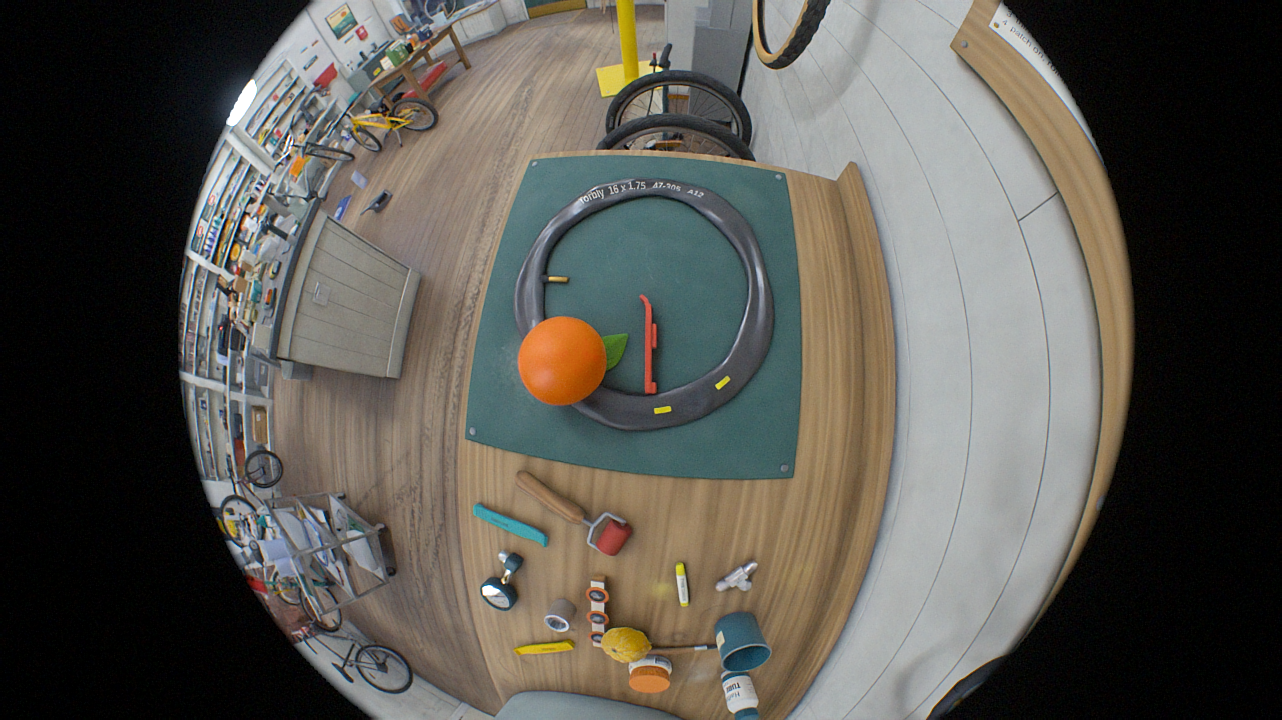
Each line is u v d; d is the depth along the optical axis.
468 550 0.316
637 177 0.438
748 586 0.291
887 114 0.281
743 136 1.087
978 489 0.136
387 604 0.857
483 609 0.288
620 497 0.342
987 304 0.166
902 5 0.113
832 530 0.320
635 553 0.323
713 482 0.344
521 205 0.433
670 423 0.351
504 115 1.672
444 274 1.378
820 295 0.396
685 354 0.376
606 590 0.309
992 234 0.148
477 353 0.380
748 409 0.360
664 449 0.351
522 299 0.390
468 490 0.340
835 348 0.378
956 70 0.107
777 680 0.240
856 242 0.398
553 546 0.324
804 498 0.334
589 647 0.278
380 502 1.079
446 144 1.643
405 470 1.139
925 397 0.256
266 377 1.111
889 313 0.327
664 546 0.325
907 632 0.119
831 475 0.339
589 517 0.335
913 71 0.183
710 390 0.357
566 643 0.269
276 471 0.967
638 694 0.243
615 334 0.383
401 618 0.838
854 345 0.379
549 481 0.346
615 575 0.315
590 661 0.269
